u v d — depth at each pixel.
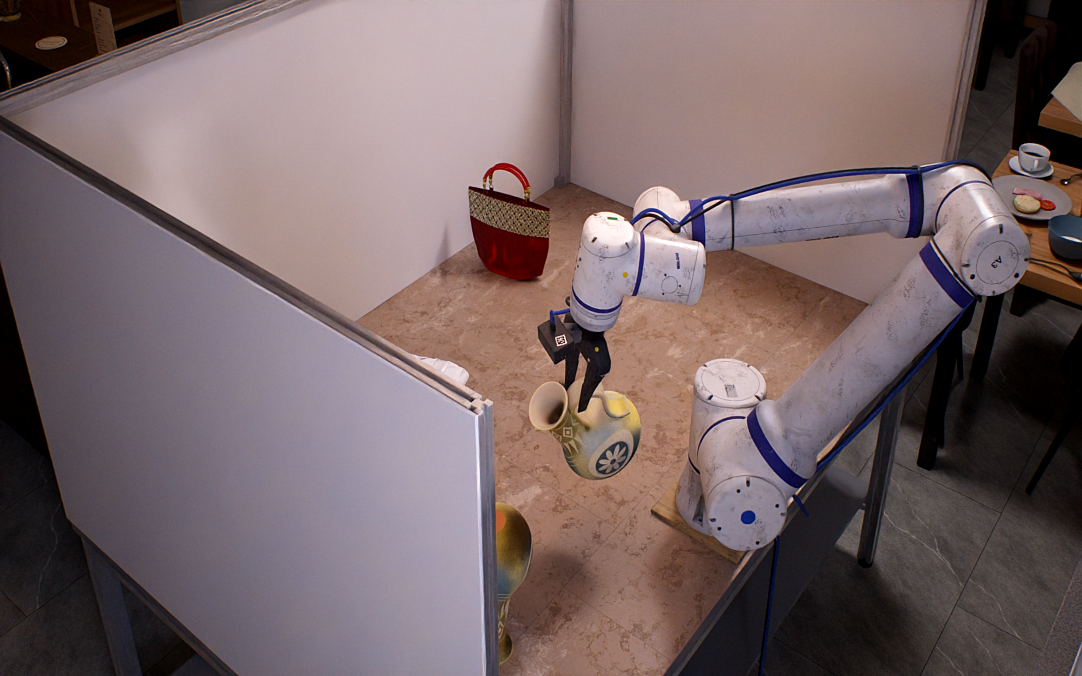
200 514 1.921
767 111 3.065
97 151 2.217
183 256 1.617
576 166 3.612
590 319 1.955
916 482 3.662
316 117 2.675
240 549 1.864
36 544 3.433
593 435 2.188
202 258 1.582
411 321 3.007
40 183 1.857
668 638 2.148
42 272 1.993
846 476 3.310
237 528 1.841
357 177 2.851
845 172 1.981
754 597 2.934
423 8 2.877
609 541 2.351
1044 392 4.044
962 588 3.298
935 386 3.567
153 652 3.105
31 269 2.022
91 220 1.778
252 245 2.624
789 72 2.977
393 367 1.365
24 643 3.129
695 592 2.241
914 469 3.712
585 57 3.421
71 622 3.189
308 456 1.590
